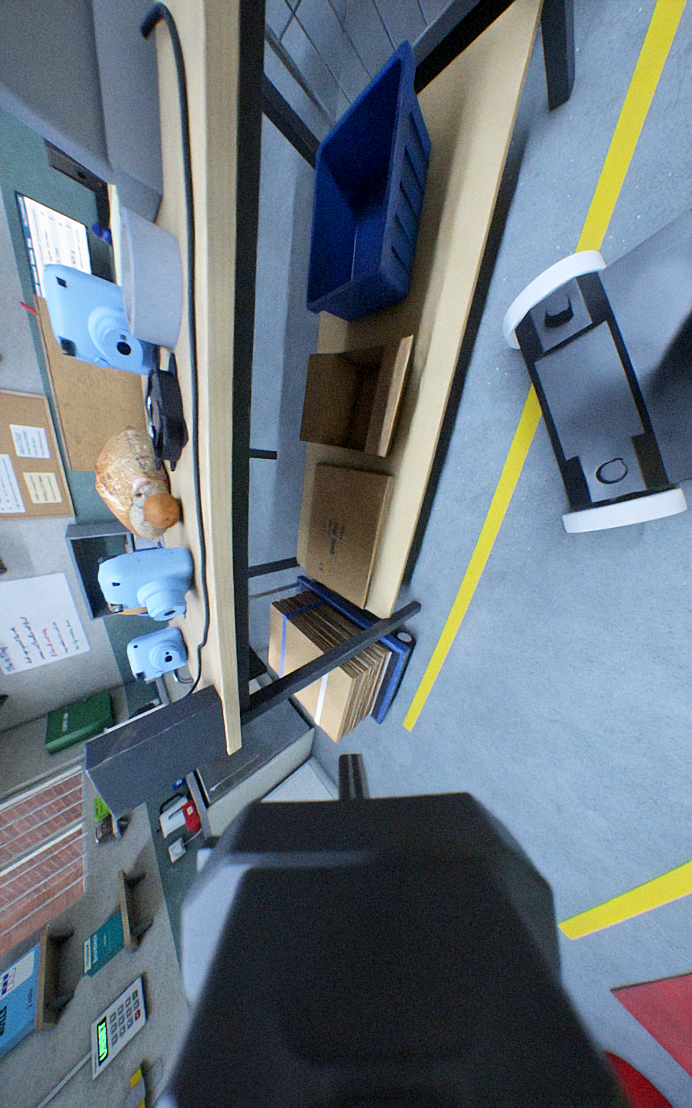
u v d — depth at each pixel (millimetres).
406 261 607
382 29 596
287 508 1677
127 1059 908
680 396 390
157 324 254
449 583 949
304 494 1169
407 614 971
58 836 1524
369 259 714
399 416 753
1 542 1607
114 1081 864
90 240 1377
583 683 682
